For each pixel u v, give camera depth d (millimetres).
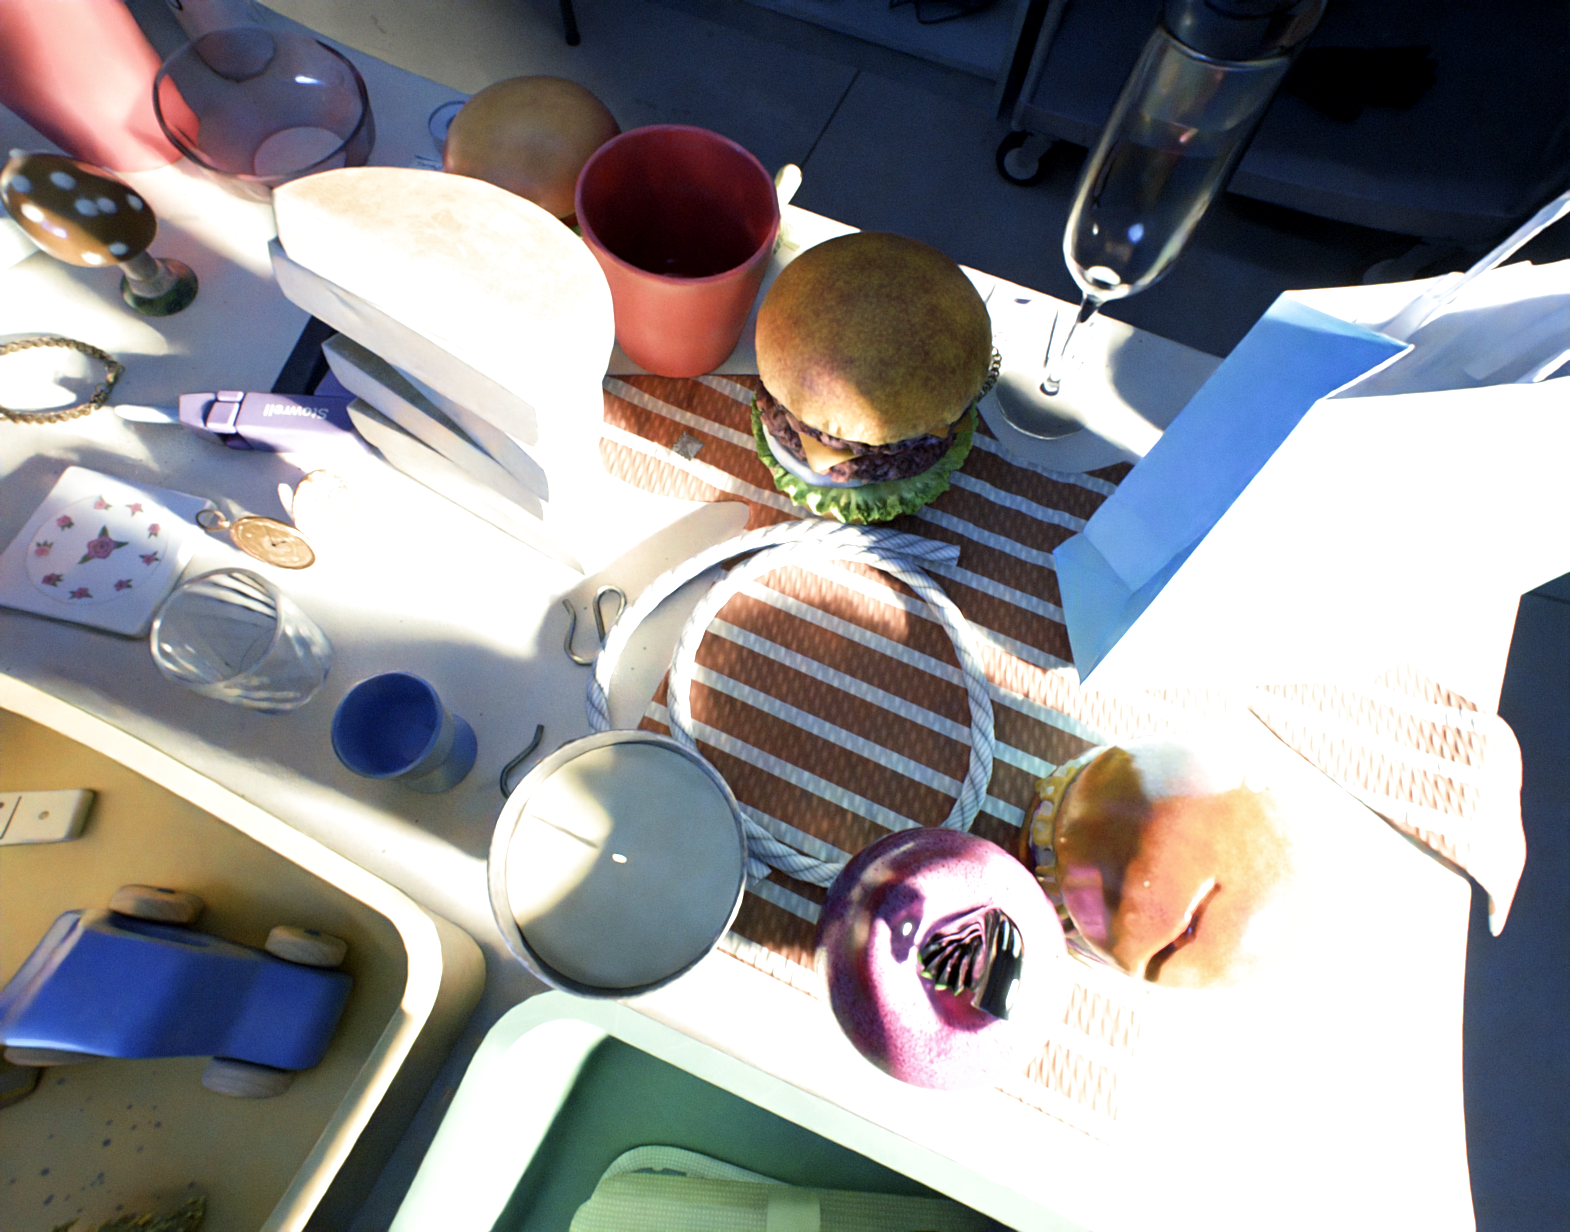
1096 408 502
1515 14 1425
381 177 340
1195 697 438
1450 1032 387
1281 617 367
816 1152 364
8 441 494
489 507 448
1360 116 1386
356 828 417
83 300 530
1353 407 249
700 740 430
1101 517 403
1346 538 313
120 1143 369
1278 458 269
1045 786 389
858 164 1567
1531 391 248
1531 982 1082
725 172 462
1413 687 440
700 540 472
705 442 492
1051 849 368
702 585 462
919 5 1590
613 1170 355
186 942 361
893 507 439
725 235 492
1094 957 374
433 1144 256
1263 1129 371
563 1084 340
